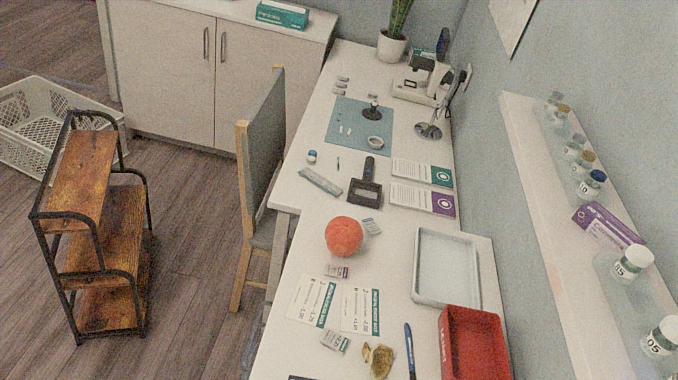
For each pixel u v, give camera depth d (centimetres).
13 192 199.8
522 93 110.7
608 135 69.6
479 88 151.4
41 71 275.8
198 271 189.1
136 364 154.5
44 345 152.5
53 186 132.0
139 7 194.6
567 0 97.1
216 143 236.7
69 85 270.8
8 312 158.3
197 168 238.1
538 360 73.6
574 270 49.1
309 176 135.4
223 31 196.9
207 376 156.7
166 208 212.1
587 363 40.0
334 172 140.9
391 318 83.8
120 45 207.5
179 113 227.5
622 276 47.1
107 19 235.7
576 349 41.9
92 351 154.6
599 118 73.3
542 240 53.7
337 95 178.5
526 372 76.4
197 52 204.8
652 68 62.6
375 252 95.8
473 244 100.9
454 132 171.7
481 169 128.2
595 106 75.4
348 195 129.5
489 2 162.4
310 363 73.7
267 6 191.7
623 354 41.5
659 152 57.2
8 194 198.3
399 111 179.7
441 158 159.9
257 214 157.7
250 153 127.1
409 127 171.8
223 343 167.2
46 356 149.9
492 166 119.6
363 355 75.6
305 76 205.6
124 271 137.9
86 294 164.6
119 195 169.5
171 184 225.0
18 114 240.7
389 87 194.2
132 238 155.7
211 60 206.5
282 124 160.1
